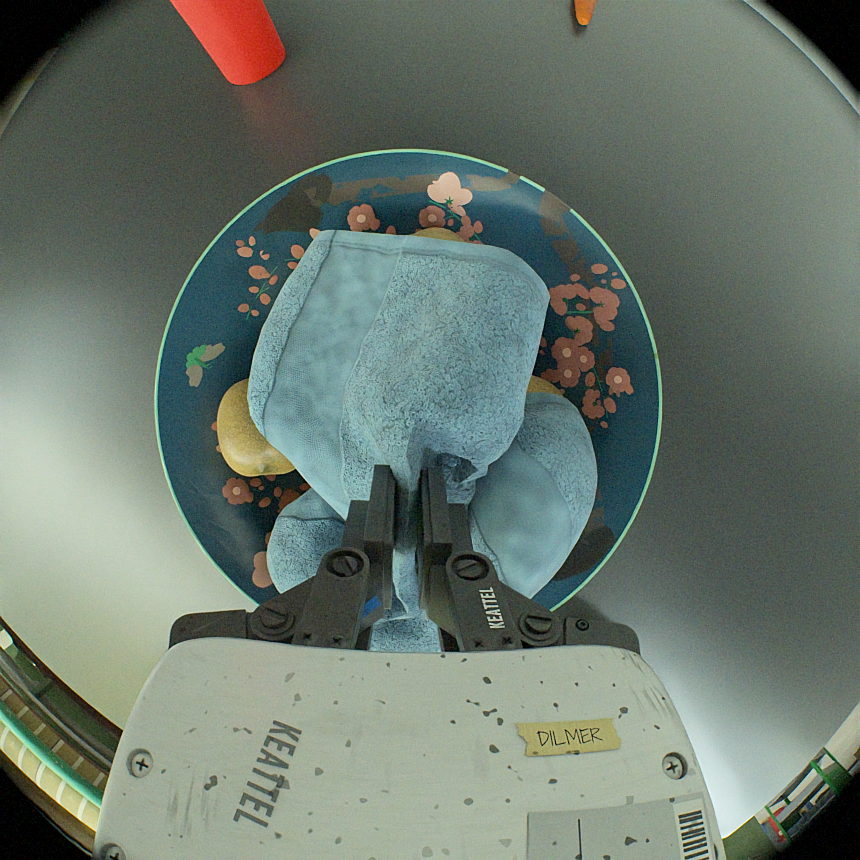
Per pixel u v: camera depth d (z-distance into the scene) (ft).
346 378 0.478
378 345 0.469
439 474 0.412
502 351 0.406
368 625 0.319
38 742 1.194
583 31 0.675
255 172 0.742
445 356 0.388
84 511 0.851
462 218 0.579
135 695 0.951
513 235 0.576
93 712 2.134
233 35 0.497
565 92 0.716
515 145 0.742
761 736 1.049
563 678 0.188
